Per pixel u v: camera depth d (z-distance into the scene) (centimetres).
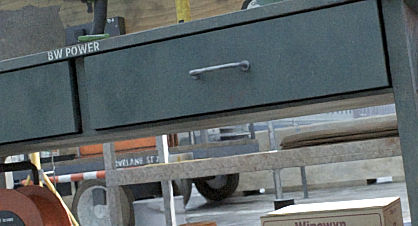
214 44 153.2
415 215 136.9
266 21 148.1
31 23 188.1
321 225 163.4
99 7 207.3
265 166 256.6
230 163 262.6
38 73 173.7
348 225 160.6
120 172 283.3
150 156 489.8
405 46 138.1
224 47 152.2
